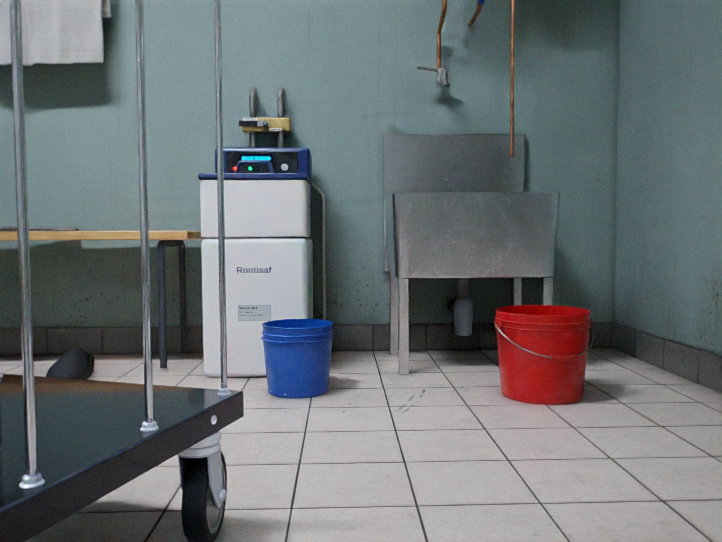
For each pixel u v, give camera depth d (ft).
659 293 6.870
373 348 7.936
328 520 3.214
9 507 1.804
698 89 6.096
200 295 7.833
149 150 7.710
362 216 7.849
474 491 3.569
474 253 6.469
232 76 7.695
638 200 7.339
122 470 2.266
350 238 7.859
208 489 2.881
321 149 7.783
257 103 7.724
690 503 3.396
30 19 7.248
